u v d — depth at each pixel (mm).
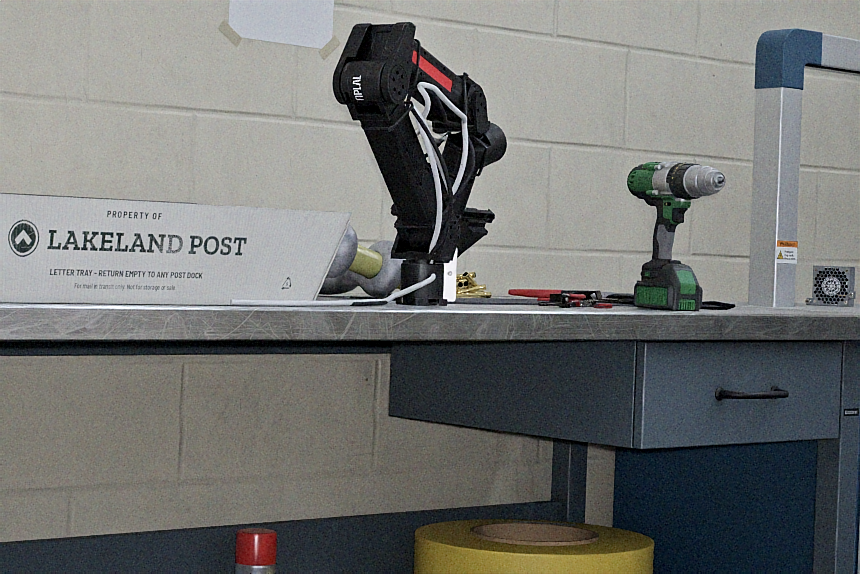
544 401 2929
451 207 2615
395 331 2429
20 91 2931
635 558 3080
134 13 3057
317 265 2410
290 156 3266
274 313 2306
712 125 3959
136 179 3070
